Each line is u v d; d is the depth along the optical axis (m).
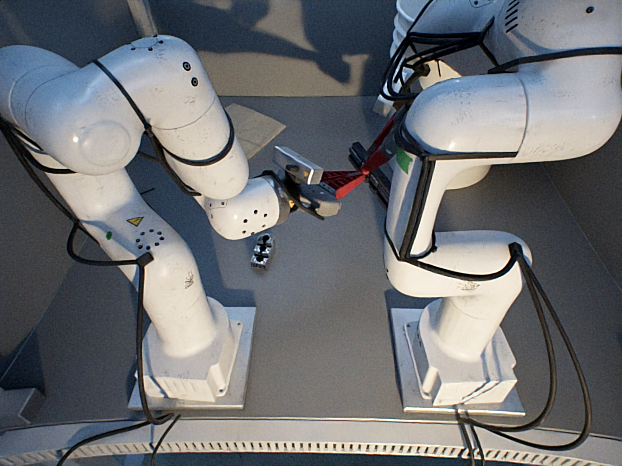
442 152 0.366
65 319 0.779
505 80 0.362
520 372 0.697
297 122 1.233
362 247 0.887
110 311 0.788
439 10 0.479
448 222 0.936
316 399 0.668
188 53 0.402
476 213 0.955
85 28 0.930
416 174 0.389
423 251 0.454
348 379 0.689
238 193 0.527
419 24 0.528
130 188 0.569
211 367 0.617
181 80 0.394
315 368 0.703
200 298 0.588
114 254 0.527
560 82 0.354
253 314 0.761
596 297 0.797
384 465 1.277
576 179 0.934
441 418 0.647
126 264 0.492
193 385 0.614
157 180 1.053
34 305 0.766
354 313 0.775
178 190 1.025
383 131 0.769
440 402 0.631
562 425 0.644
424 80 0.610
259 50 1.238
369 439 0.630
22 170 0.736
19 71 0.386
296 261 0.863
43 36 0.802
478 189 1.012
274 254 0.877
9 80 0.386
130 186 0.570
